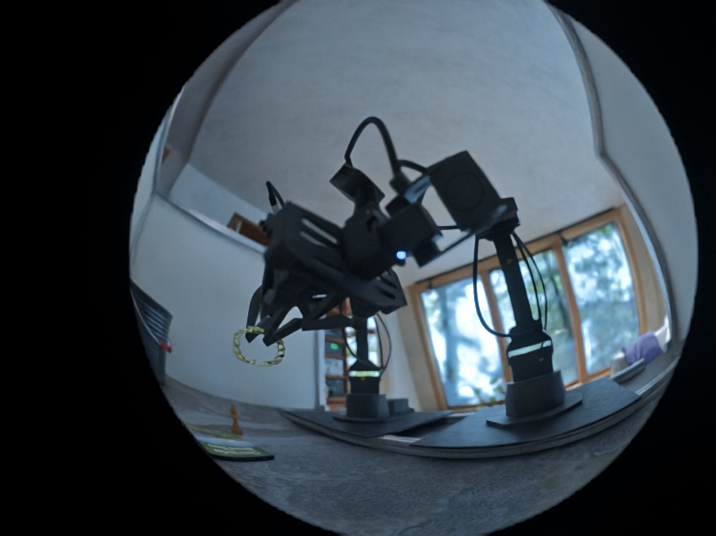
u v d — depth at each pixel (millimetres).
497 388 1877
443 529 67
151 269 399
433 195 1839
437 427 541
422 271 2813
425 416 580
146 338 156
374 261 174
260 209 1794
